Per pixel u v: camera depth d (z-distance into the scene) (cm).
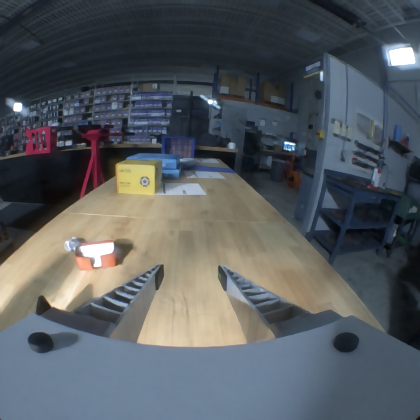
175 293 33.7
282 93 666.1
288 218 284.2
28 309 19.7
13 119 352.1
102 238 48.1
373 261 169.0
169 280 37.0
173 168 116.1
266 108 643.2
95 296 28.9
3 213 184.9
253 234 59.3
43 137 408.3
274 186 486.2
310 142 596.4
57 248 39.3
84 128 133.5
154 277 12.0
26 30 147.4
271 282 38.4
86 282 31.6
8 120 348.4
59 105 385.3
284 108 693.0
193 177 128.5
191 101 236.9
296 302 32.3
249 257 47.3
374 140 172.1
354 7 133.1
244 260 45.9
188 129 249.8
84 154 227.0
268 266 43.9
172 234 55.2
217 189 105.2
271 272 41.7
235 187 113.0
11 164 206.4
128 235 51.7
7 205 215.6
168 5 289.7
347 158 186.0
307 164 624.7
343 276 149.3
